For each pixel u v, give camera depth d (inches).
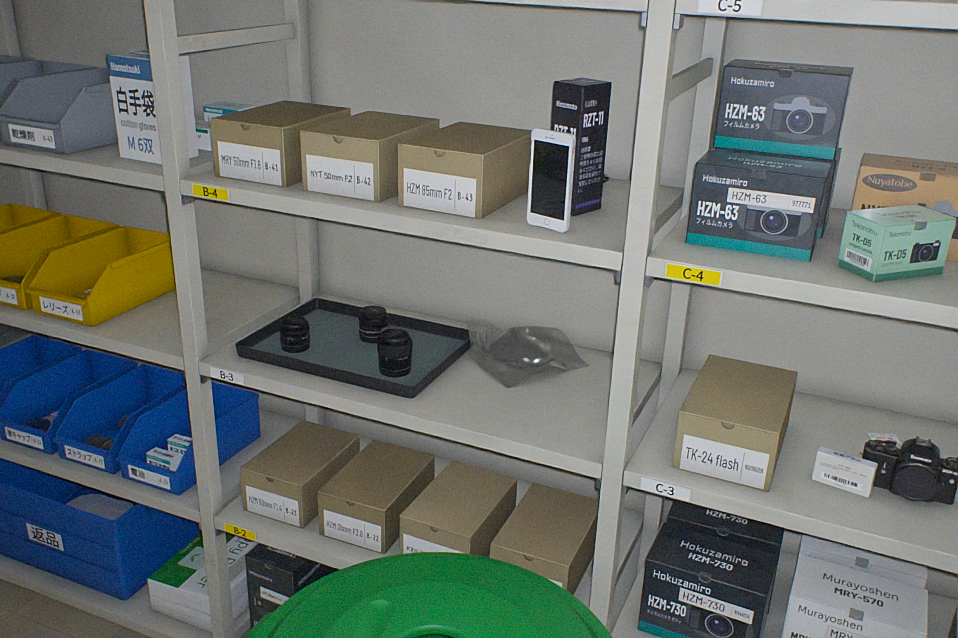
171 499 81.35
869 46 61.58
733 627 64.24
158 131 70.12
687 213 63.37
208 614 87.73
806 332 70.10
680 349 73.16
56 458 86.96
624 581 85.44
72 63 84.64
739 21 64.32
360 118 68.60
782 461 62.07
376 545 75.07
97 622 95.90
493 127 67.15
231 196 65.89
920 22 44.54
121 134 72.00
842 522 55.79
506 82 72.96
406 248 82.42
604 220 61.17
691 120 68.05
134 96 70.00
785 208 53.94
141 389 95.24
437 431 65.69
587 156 60.77
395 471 78.72
